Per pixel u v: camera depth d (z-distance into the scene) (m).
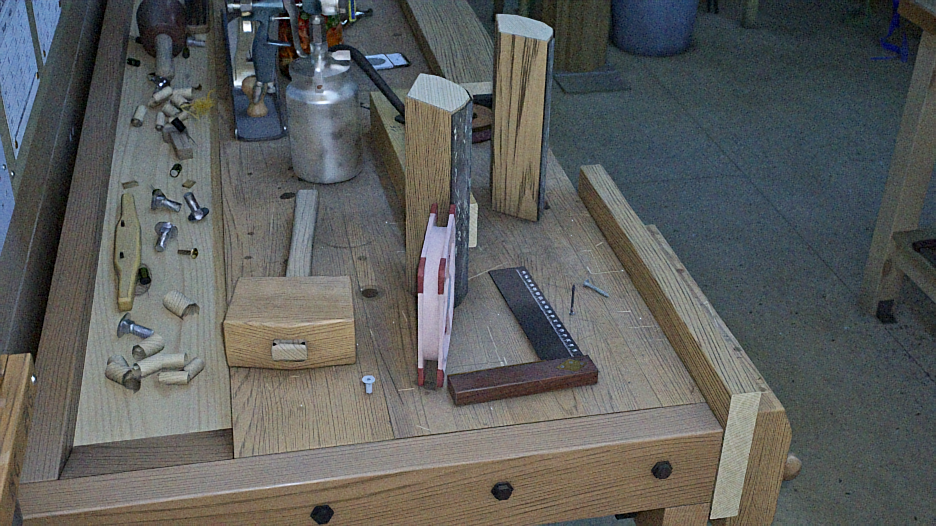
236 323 1.116
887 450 2.403
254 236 1.373
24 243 1.249
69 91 1.679
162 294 1.327
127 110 1.778
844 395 2.564
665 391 1.129
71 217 1.403
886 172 3.555
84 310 1.242
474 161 1.565
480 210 1.444
